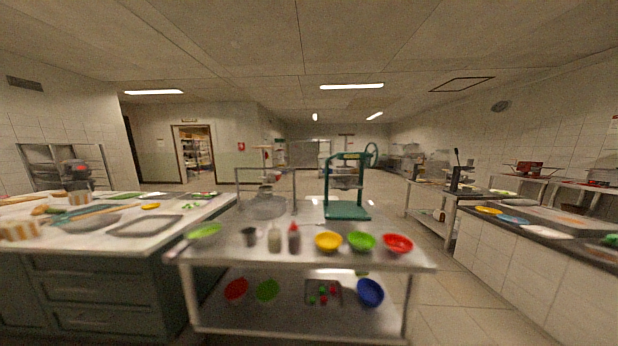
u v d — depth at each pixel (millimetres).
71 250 625
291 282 997
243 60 2058
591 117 1977
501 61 2113
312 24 1465
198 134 6107
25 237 679
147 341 747
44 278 701
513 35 1623
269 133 4917
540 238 851
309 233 803
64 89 2266
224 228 857
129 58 2000
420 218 1889
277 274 1060
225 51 1866
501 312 946
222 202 1147
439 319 909
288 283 989
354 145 7553
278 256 633
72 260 680
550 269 833
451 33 1590
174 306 763
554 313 818
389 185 4152
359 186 989
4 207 1069
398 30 1546
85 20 1407
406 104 4189
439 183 1807
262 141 4274
